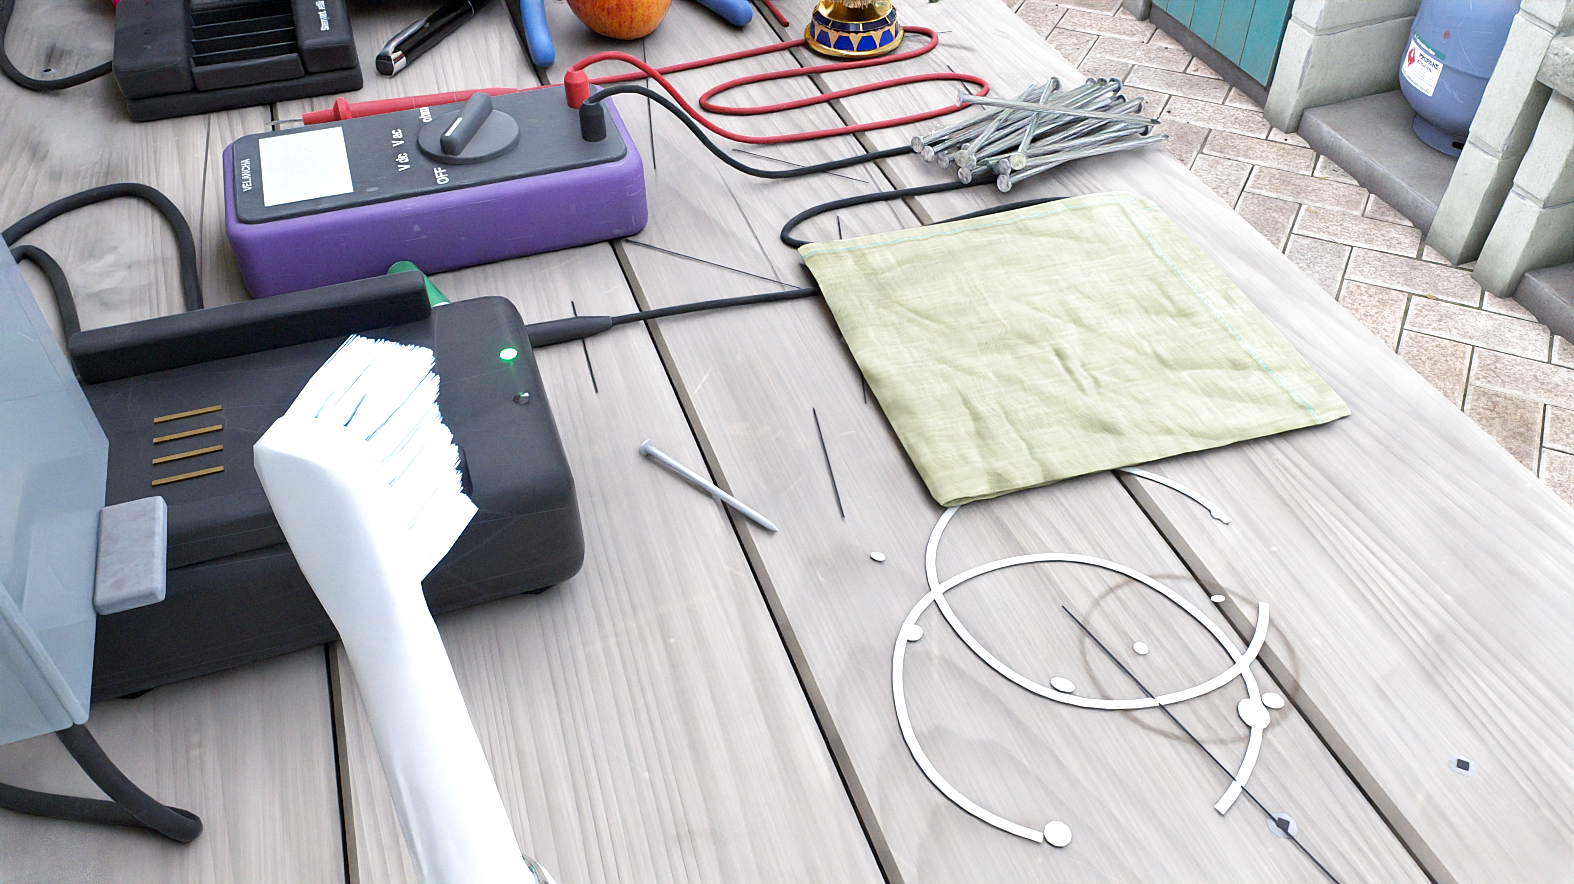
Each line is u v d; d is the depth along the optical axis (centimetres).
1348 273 209.5
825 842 35.6
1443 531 44.0
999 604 41.8
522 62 70.7
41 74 69.9
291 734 38.5
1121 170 61.6
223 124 65.9
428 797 15.0
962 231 56.7
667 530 44.4
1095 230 56.5
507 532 39.1
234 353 43.0
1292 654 40.2
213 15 70.9
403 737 14.2
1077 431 47.2
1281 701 38.8
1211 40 256.4
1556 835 35.6
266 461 11.6
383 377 12.3
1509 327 198.1
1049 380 49.4
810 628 41.2
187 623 37.3
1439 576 42.5
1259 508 44.9
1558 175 188.4
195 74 65.1
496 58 71.1
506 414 40.8
